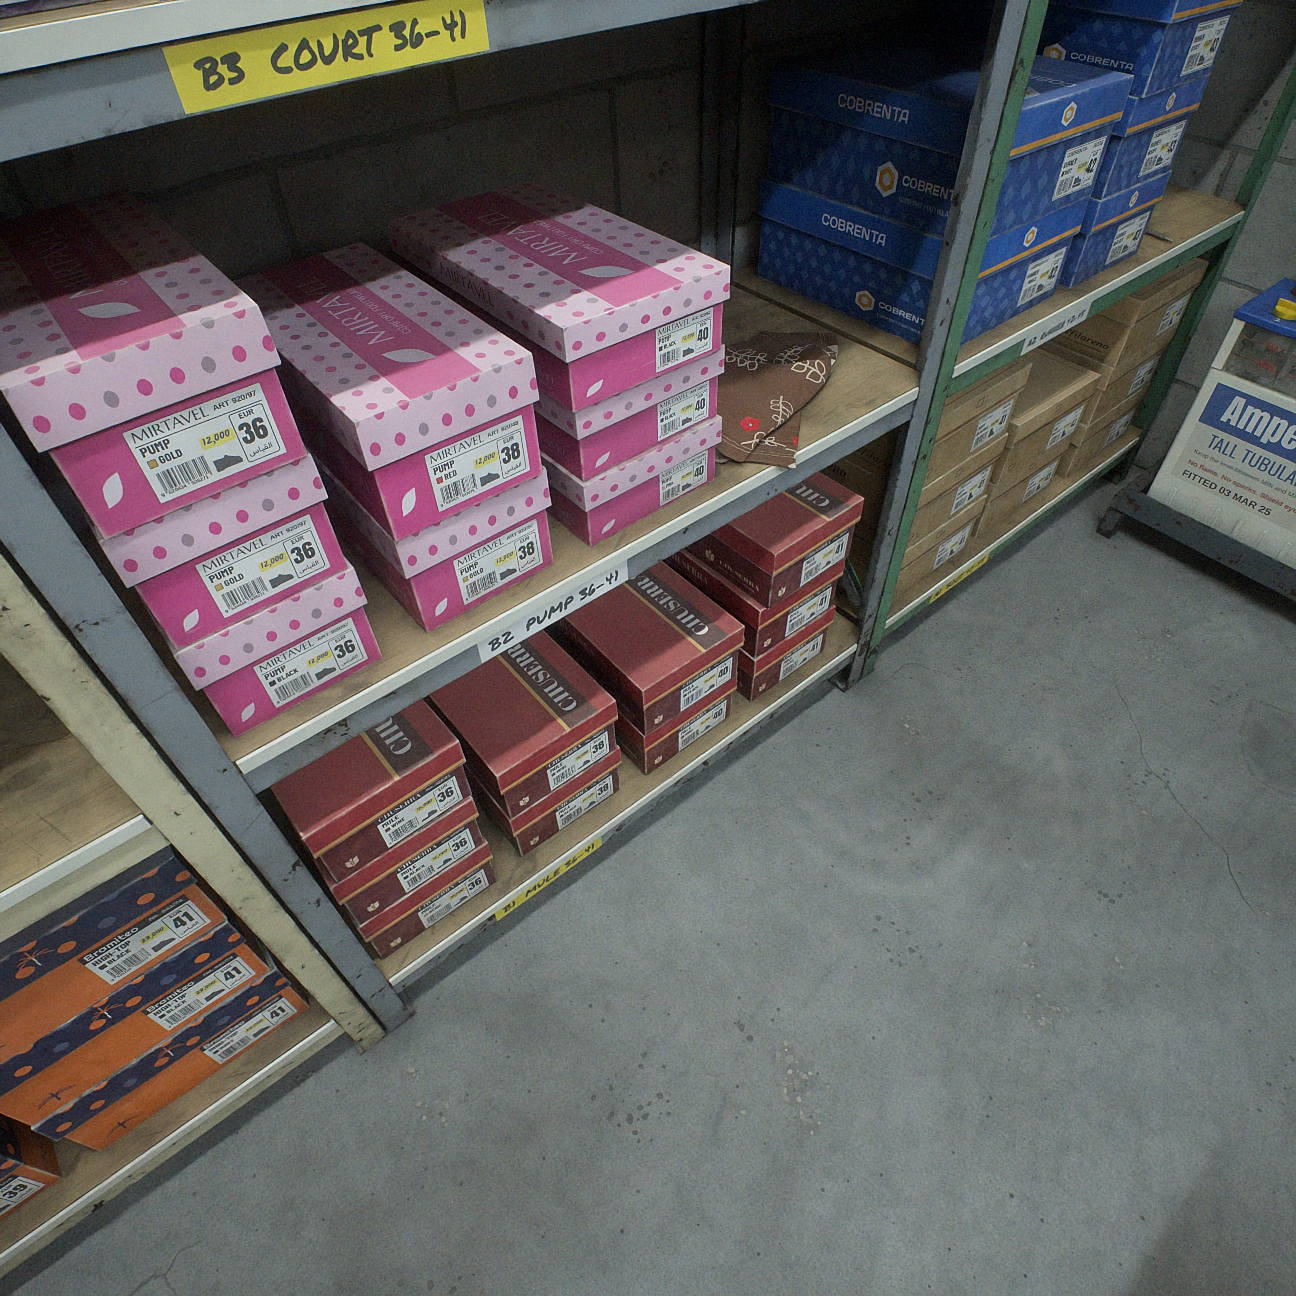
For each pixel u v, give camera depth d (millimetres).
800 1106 953
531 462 659
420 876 909
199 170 714
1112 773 1255
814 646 1249
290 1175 915
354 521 690
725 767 1282
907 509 1130
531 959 1082
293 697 645
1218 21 968
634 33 900
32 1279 847
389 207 840
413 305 654
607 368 654
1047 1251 848
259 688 618
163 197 708
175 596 530
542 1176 911
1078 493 1735
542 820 1030
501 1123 949
